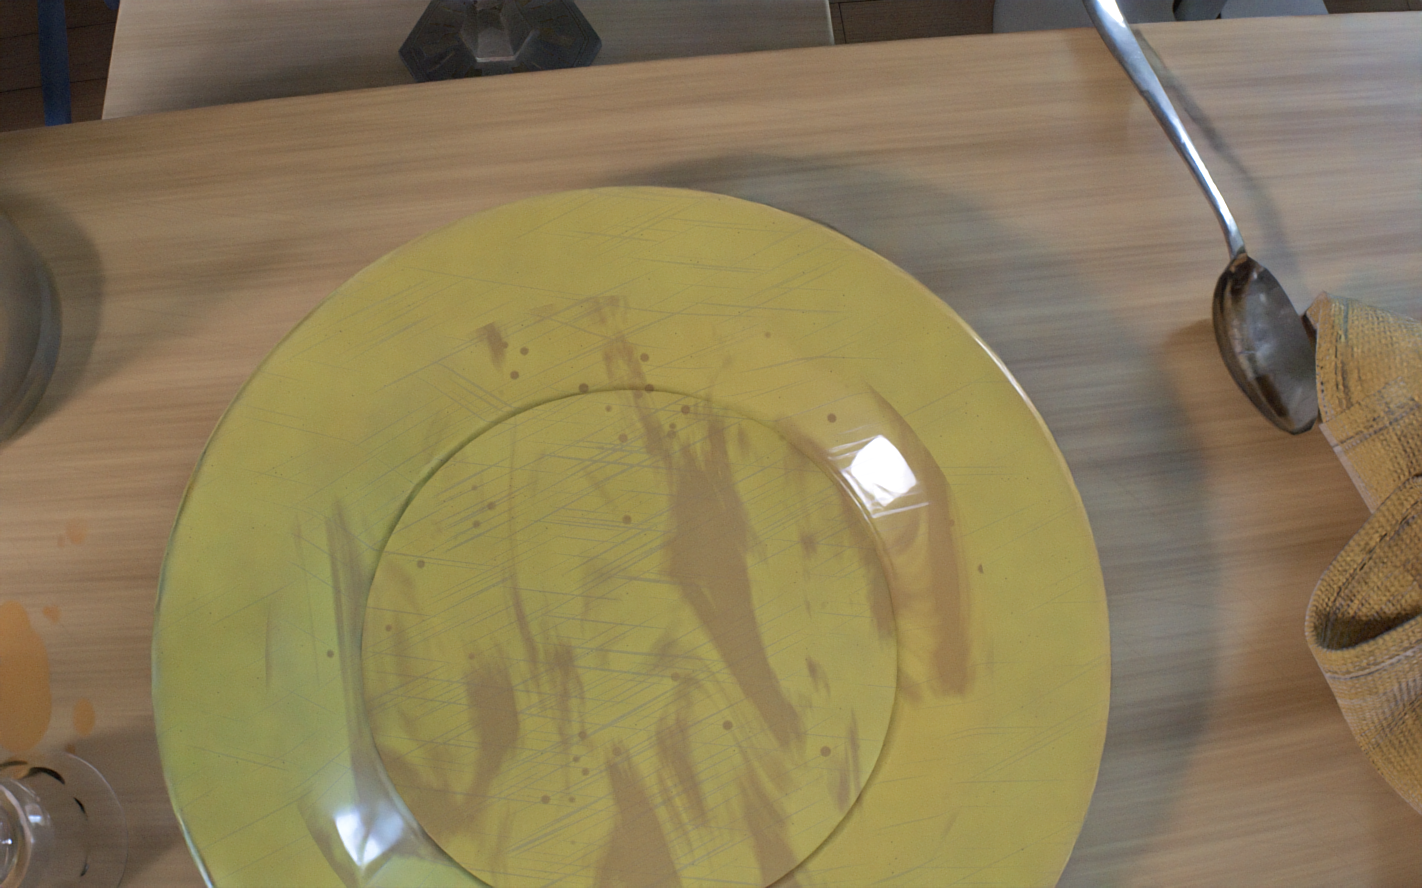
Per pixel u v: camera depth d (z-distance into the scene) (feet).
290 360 1.027
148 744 1.021
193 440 1.103
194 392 1.116
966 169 1.162
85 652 1.046
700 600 1.001
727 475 1.031
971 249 1.138
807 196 1.158
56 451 1.103
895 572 1.002
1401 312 1.106
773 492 1.026
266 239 1.160
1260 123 1.169
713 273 1.046
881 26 3.980
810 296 1.036
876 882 0.906
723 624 0.994
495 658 0.991
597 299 1.046
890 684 0.976
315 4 2.345
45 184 1.185
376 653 0.994
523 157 1.178
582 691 0.981
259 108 1.202
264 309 1.139
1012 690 0.937
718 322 1.040
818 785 0.953
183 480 1.092
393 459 1.029
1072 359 1.103
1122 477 1.069
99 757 1.018
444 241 1.054
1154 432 1.080
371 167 1.179
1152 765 0.992
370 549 1.019
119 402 1.115
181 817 0.913
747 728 0.969
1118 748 0.998
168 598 0.968
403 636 0.998
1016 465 0.985
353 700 0.982
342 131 1.192
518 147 1.181
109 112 2.290
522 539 1.020
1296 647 1.017
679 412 1.049
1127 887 0.962
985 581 0.965
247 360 1.124
